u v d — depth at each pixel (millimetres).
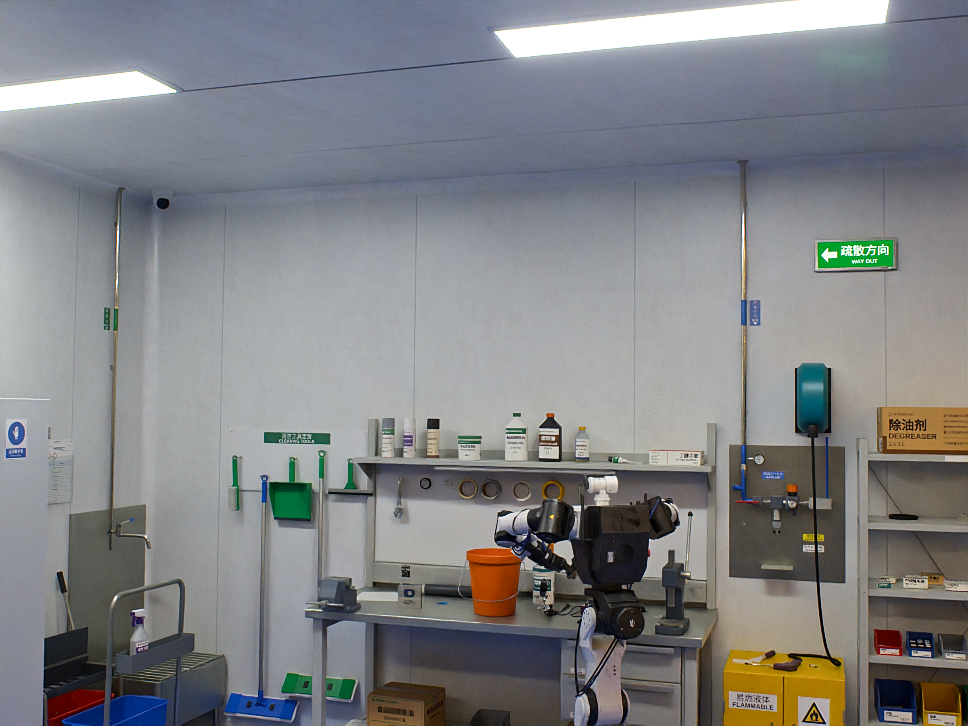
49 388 5148
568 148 4720
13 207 4918
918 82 3708
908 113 4095
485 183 5340
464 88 3851
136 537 5497
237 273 5771
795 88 3801
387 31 3273
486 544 5226
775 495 4786
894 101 3940
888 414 4411
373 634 5333
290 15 3143
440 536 5304
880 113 4101
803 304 4833
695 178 5017
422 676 5319
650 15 3088
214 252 5824
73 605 5270
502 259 5299
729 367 4923
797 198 4865
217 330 5793
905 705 4544
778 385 4850
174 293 5892
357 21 3190
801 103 3985
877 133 4396
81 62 3581
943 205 4666
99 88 3845
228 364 5760
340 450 5511
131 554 5724
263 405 5680
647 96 3925
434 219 5424
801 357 4824
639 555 3896
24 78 3758
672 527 4063
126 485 5720
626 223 5111
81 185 5378
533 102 4019
